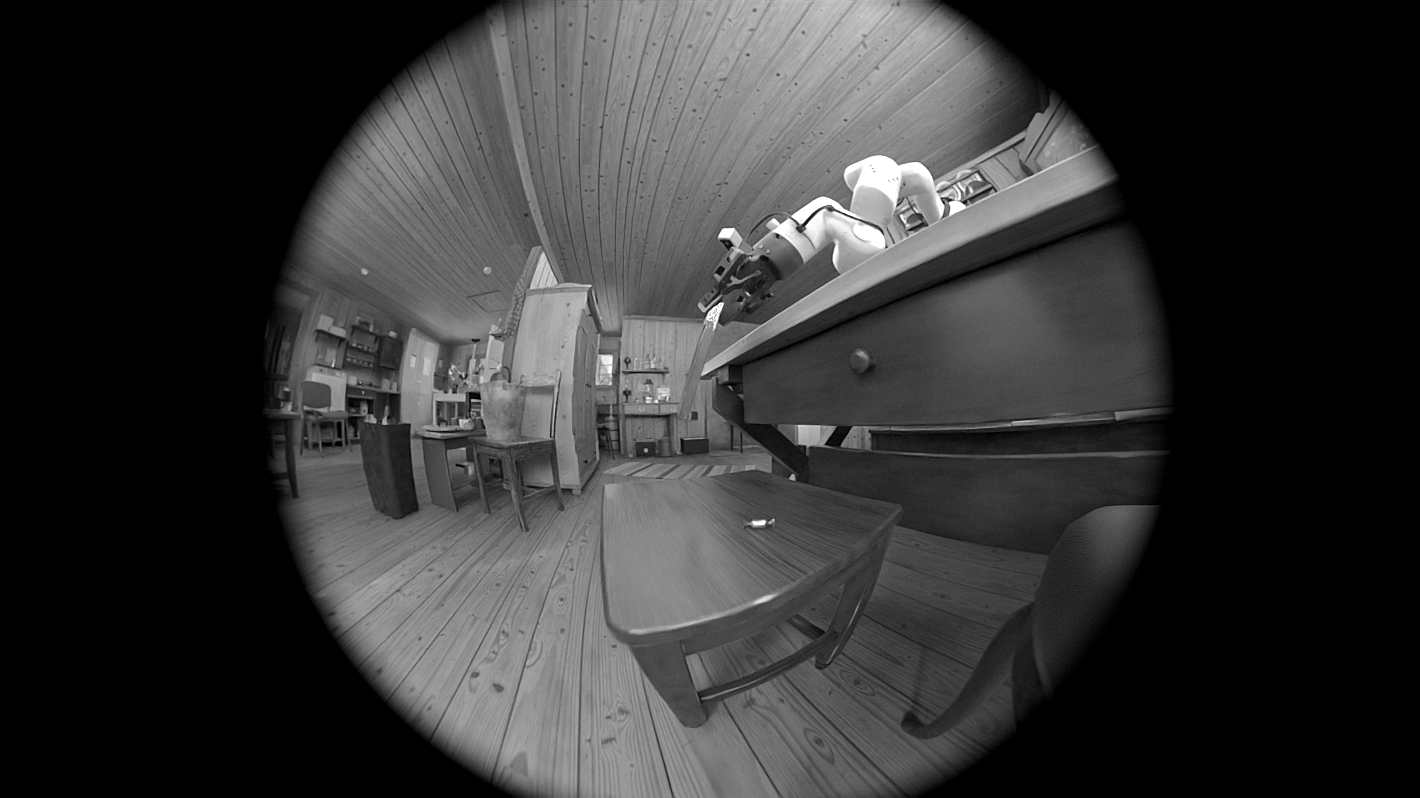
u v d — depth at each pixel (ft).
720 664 0.800
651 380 11.773
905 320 0.673
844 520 0.722
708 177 3.704
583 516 3.458
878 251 0.772
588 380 6.778
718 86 1.116
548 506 3.532
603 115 1.375
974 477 0.775
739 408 2.332
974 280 0.341
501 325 9.394
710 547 0.646
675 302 10.660
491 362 5.243
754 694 0.466
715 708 0.353
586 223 4.599
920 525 1.117
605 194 3.723
